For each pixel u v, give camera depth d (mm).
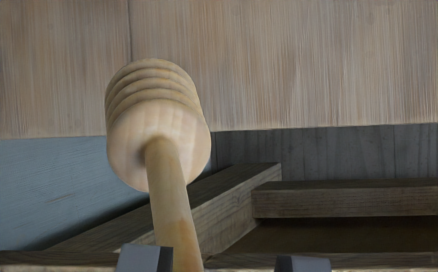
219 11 442
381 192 1115
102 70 464
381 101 422
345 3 423
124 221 887
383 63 420
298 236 1104
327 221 1195
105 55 463
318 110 432
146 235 810
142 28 455
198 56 448
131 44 458
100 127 468
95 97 467
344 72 426
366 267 415
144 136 166
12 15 478
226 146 1370
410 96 417
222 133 1370
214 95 447
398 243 1018
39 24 473
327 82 429
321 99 431
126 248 111
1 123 486
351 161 1313
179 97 171
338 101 428
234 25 441
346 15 423
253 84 440
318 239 1077
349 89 426
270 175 1277
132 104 169
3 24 480
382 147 1297
